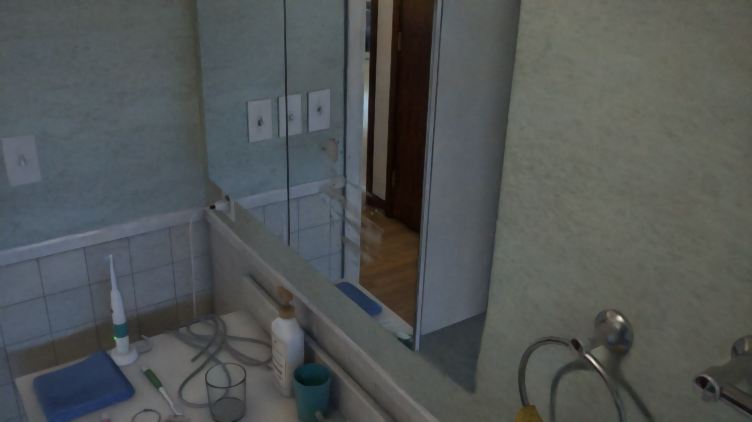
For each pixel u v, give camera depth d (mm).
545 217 912
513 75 906
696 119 712
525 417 905
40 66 1603
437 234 935
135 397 1509
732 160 690
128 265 1897
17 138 1626
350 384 1427
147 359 1625
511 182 950
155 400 1503
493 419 1092
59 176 1714
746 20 650
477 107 893
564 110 850
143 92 1753
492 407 1088
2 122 1602
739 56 663
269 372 1597
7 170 1639
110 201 1807
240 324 1760
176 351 1655
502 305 1018
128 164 1798
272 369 1607
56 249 1767
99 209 1798
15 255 1717
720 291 730
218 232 1923
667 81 730
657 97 743
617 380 870
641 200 786
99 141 1737
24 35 1563
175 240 1947
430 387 1220
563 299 917
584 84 817
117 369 1560
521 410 916
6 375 1820
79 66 1649
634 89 764
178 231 1942
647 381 832
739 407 643
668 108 735
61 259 1791
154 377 1553
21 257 1727
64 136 1687
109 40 1665
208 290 2064
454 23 825
